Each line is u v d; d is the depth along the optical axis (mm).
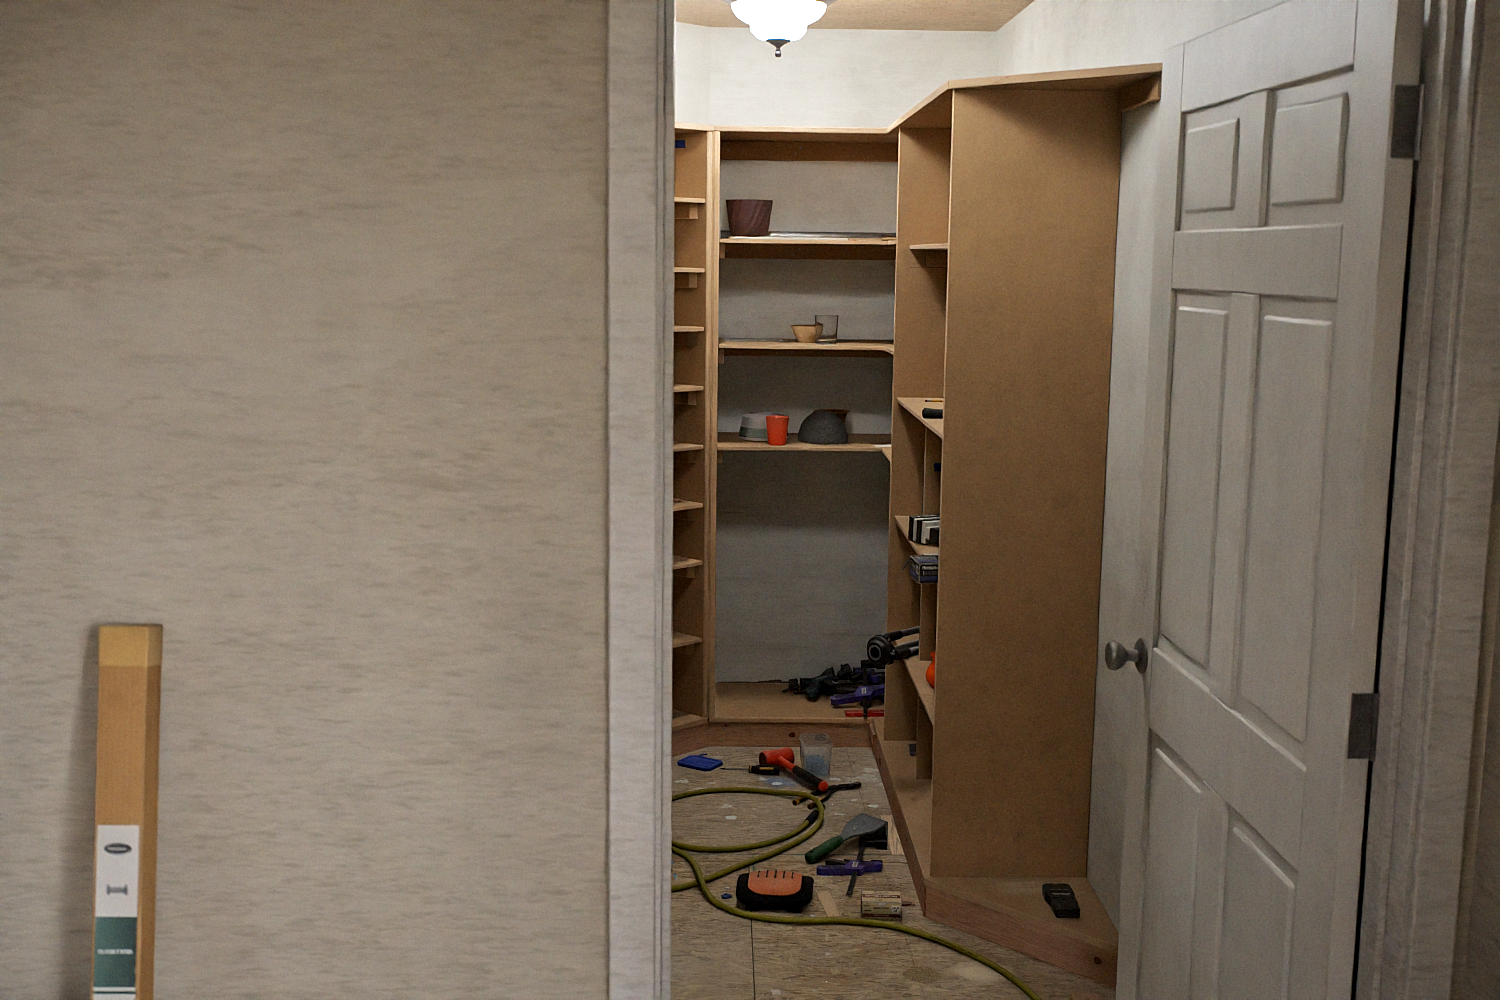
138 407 1841
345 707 1900
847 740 5375
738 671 5766
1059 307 3773
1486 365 1849
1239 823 2456
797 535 5693
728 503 5671
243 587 1875
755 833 4567
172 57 1781
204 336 1829
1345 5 2063
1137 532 3547
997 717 3925
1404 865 1964
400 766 1913
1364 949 2082
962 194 3728
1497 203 1821
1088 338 3786
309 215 1811
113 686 1827
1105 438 3824
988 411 3808
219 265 1817
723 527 5684
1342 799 2070
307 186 1806
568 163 1807
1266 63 2334
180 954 1944
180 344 1830
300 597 1879
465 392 1845
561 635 1892
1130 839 2998
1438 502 1887
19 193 1801
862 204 5518
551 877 1938
